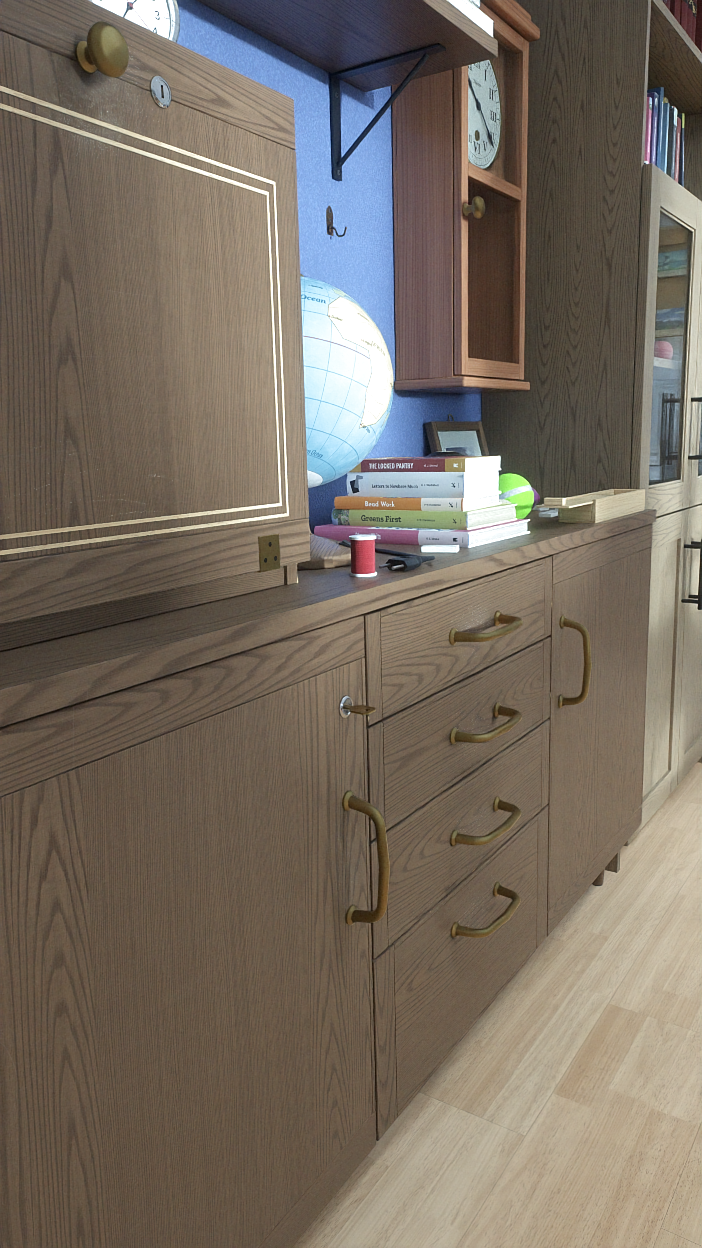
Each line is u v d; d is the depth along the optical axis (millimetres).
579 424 1880
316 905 932
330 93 1453
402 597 1011
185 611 850
